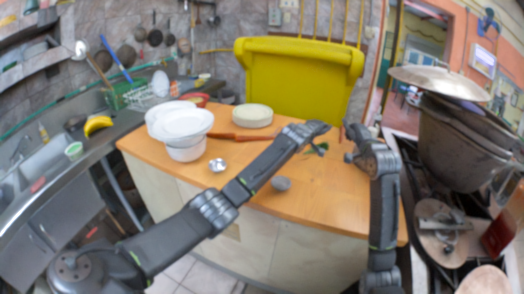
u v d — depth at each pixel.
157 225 0.262
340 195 0.561
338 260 0.553
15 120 0.459
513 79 0.693
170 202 0.805
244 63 1.240
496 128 0.293
